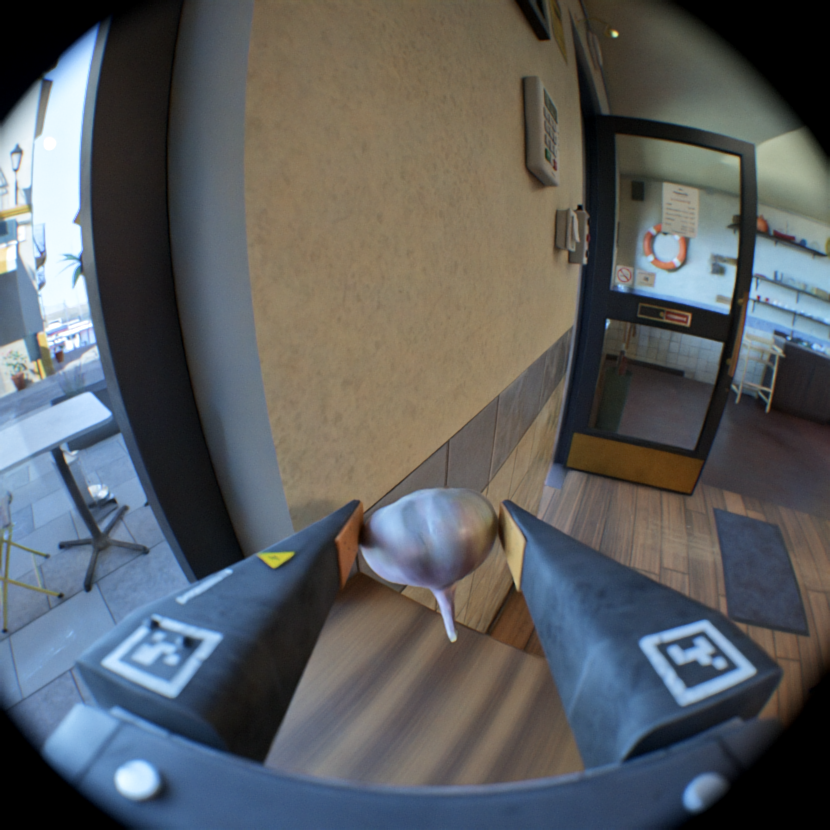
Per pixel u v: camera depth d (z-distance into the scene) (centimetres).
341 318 19.5
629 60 108.0
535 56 36.0
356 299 20.1
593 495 186.7
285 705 5.9
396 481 29.2
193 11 9.6
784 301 267.3
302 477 19.8
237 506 24.4
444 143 23.1
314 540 10.8
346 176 16.6
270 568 8.6
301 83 12.1
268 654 5.7
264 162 12.5
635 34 82.6
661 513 165.7
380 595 24.6
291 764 12.8
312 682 17.9
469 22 20.5
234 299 15.2
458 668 19.0
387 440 26.6
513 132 33.8
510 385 51.4
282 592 7.5
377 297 21.6
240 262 14.0
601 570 7.9
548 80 42.9
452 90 21.9
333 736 14.7
